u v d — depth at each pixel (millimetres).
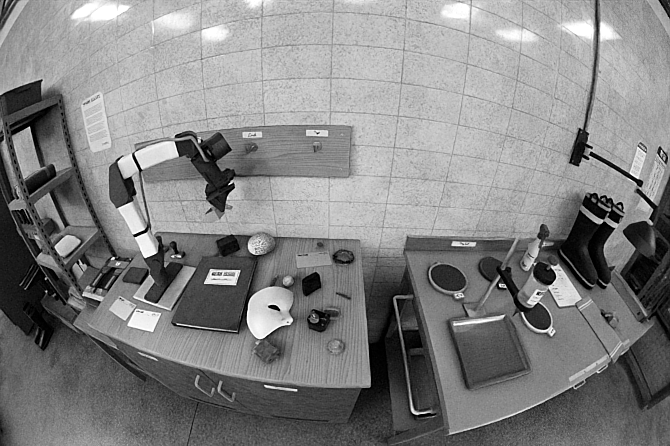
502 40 494
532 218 908
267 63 591
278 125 707
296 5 481
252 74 608
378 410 1127
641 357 792
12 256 718
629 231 392
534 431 801
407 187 843
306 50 572
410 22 508
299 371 516
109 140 674
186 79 591
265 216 922
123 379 991
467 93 628
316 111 691
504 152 738
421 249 987
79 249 773
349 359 551
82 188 776
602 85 468
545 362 502
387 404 1158
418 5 469
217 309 623
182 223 943
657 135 462
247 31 521
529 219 912
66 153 663
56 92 448
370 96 659
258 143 728
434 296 778
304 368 524
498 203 869
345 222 936
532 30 440
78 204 858
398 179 825
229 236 877
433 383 592
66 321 1002
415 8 477
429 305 745
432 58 572
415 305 855
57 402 526
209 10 455
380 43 556
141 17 403
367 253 1030
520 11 407
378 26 523
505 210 888
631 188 734
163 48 505
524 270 875
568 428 702
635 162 628
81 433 478
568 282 782
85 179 770
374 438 978
